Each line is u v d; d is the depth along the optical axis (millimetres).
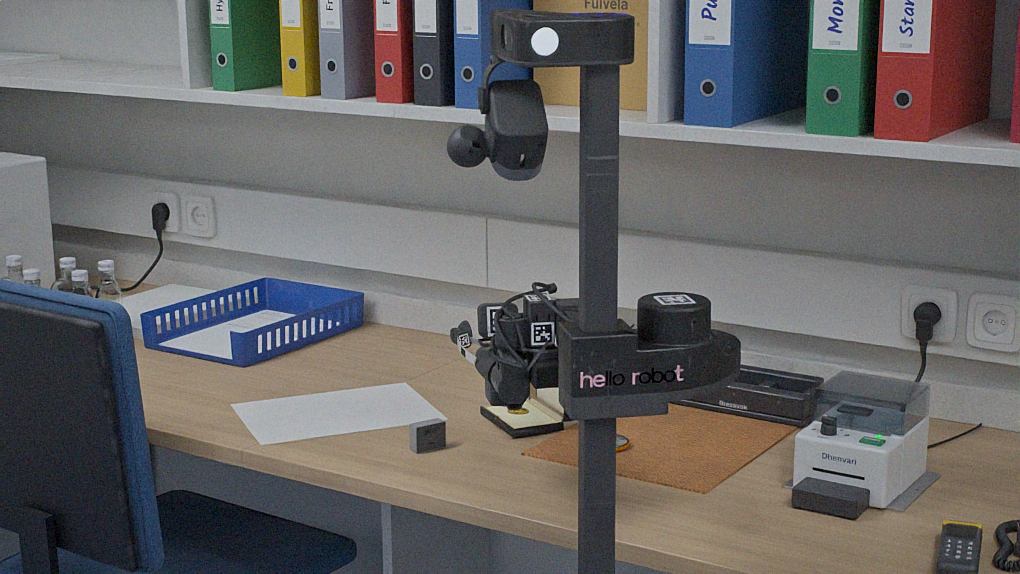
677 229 2574
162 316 2827
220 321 2955
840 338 2400
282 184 3042
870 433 2048
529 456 2217
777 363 2499
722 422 2349
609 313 1694
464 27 2366
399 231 2842
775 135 2109
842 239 2416
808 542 1906
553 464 2185
